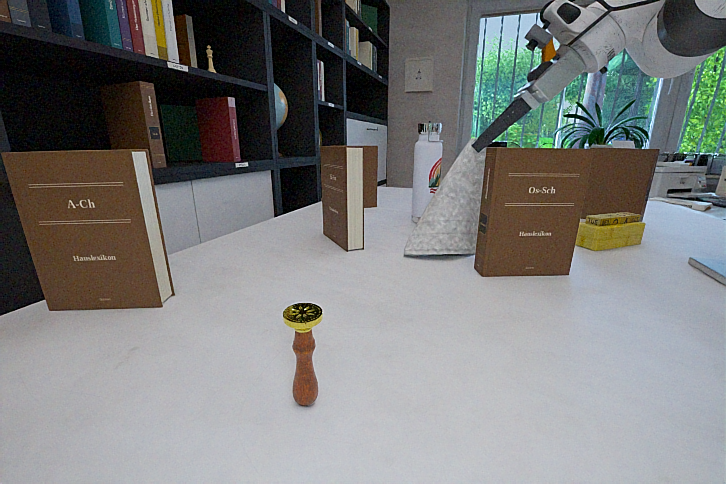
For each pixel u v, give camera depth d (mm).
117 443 226
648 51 449
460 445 228
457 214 594
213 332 367
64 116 885
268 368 309
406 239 729
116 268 401
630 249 659
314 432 239
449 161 3046
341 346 343
